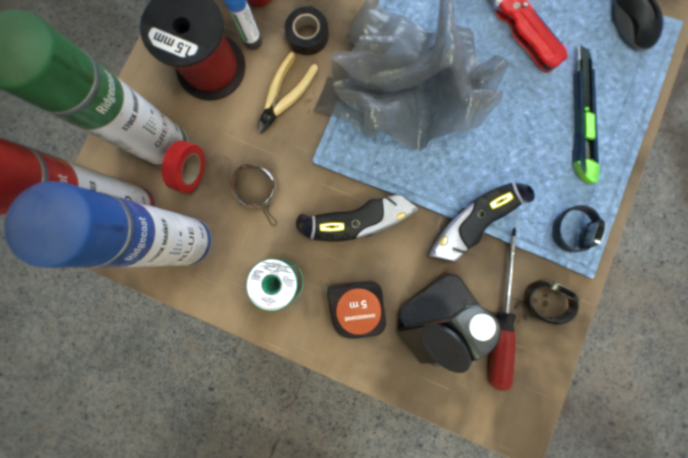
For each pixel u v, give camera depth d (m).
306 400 1.275
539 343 0.439
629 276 1.320
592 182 0.444
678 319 1.304
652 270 1.323
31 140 1.374
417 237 0.453
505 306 0.431
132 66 0.476
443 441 1.261
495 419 0.430
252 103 0.471
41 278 1.320
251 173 0.461
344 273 0.448
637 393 1.278
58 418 1.269
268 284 0.416
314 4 0.486
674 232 1.337
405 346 0.439
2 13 0.250
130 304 1.310
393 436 1.263
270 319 0.442
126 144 0.373
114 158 0.463
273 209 0.457
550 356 0.438
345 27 0.482
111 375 1.284
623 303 1.310
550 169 0.457
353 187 0.460
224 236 0.453
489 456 1.256
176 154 0.398
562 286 0.412
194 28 0.391
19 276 1.320
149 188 0.459
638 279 1.319
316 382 1.282
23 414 1.270
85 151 0.464
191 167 0.447
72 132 1.377
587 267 0.444
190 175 0.446
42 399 1.276
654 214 1.344
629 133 0.462
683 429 1.265
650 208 1.346
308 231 0.431
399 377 0.435
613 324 1.302
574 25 0.477
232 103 0.471
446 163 0.458
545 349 0.439
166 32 0.391
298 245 0.452
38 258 0.234
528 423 0.430
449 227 0.430
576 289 0.446
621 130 0.462
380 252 0.451
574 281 0.447
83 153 0.464
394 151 0.459
